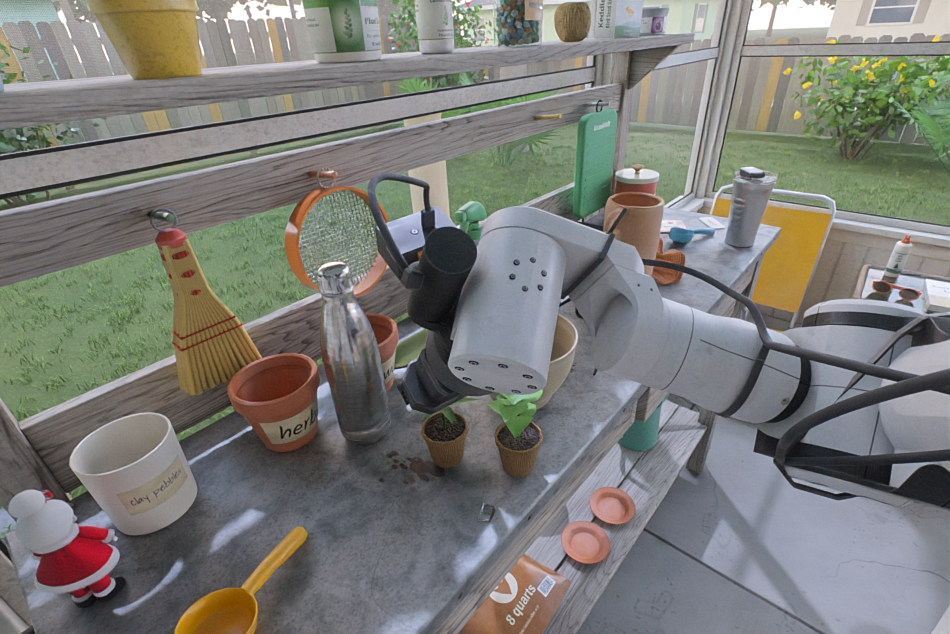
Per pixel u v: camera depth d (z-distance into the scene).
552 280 0.319
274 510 0.576
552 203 1.255
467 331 0.301
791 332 0.372
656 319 0.324
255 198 0.673
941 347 0.283
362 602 0.478
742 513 1.571
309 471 0.626
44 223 0.514
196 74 0.481
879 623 1.271
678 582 1.387
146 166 0.656
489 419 0.695
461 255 0.304
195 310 0.609
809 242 2.071
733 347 0.332
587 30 0.937
